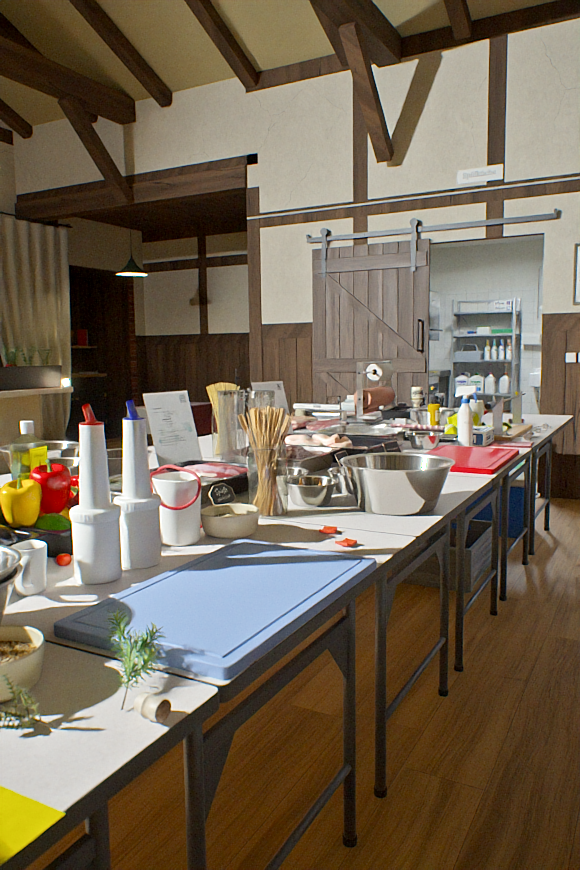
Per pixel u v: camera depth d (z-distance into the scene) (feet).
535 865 5.095
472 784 6.055
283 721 7.131
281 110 20.138
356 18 15.815
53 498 4.890
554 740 6.718
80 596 3.979
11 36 20.220
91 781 2.250
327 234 19.746
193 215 28.279
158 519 4.545
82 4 18.552
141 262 31.933
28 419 17.879
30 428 6.155
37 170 25.006
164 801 5.881
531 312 29.990
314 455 8.079
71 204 24.233
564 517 15.605
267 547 4.698
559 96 16.611
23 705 2.622
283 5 17.929
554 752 6.518
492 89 17.307
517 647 8.827
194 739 3.378
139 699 2.620
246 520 5.135
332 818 5.638
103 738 2.502
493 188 17.498
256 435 5.794
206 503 6.407
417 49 18.079
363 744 6.694
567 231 16.852
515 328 29.352
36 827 2.030
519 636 9.165
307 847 5.311
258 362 21.410
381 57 17.931
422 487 5.702
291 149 20.122
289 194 20.311
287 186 20.314
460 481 7.314
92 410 32.001
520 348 30.373
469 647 8.847
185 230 30.667
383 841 5.365
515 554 12.836
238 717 3.756
